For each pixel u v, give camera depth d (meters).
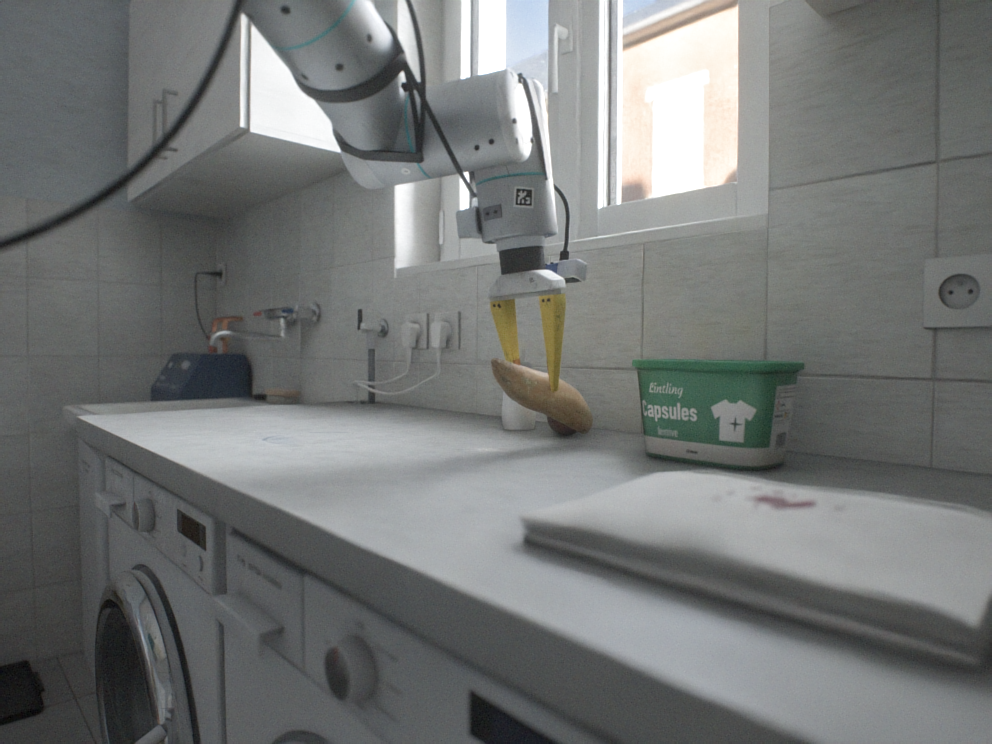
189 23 1.601
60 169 2.027
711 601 0.332
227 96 1.408
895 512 0.421
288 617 0.609
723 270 0.905
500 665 0.326
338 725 0.550
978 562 0.329
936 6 0.706
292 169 1.659
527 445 0.873
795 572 0.313
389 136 0.691
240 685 0.717
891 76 0.741
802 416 0.827
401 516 0.499
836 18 0.785
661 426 0.763
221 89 1.435
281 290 1.967
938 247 0.712
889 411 0.751
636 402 1.017
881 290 0.756
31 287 1.981
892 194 0.744
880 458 0.759
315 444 0.866
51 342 2.023
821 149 0.802
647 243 0.998
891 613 0.279
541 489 0.599
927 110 0.715
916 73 0.722
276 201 1.985
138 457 0.844
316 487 0.599
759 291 0.866
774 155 0.847
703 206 1.050
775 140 0.846
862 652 0.274
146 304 2.214
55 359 2.032
